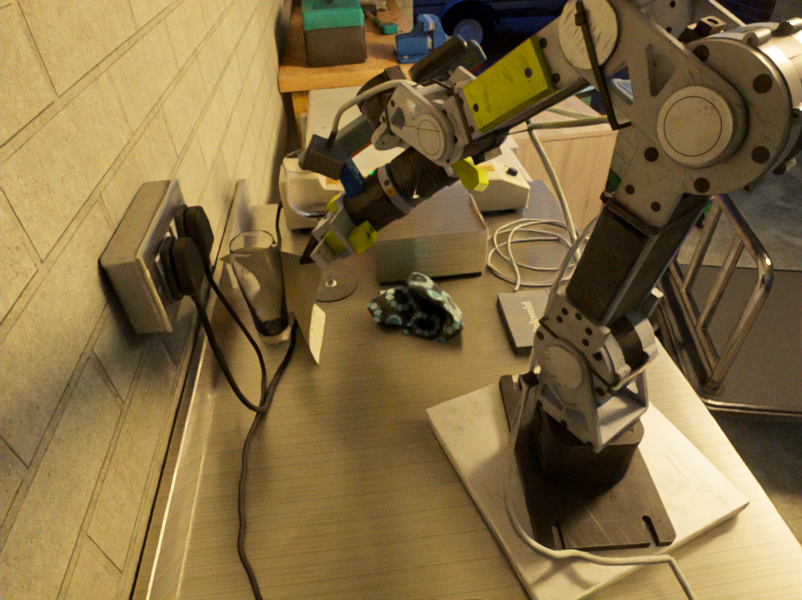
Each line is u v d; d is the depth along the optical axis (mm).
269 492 545
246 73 1190
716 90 258
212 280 567
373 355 694
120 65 504
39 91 362
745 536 487
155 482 489
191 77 746
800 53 255
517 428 469
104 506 393
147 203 494
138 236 448
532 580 449
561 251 862
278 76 1750
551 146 1797
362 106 558
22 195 333
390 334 724
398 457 572
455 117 439
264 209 1008
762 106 250
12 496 294
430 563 482
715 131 264
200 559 492
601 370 420
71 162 398
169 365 556
